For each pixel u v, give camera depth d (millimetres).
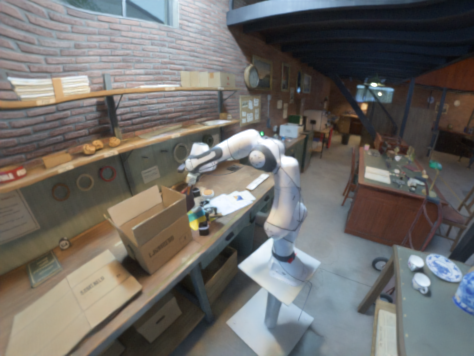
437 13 1012
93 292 611
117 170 1144
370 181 1948
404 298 698
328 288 1557
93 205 1037
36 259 712
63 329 467
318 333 1190
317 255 1935
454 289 683
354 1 1078
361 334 1130
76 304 545
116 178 1148
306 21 1570
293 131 3277
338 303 1409
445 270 783
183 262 855
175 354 1036
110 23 860
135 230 661
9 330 481
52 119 760
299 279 866
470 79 3831
